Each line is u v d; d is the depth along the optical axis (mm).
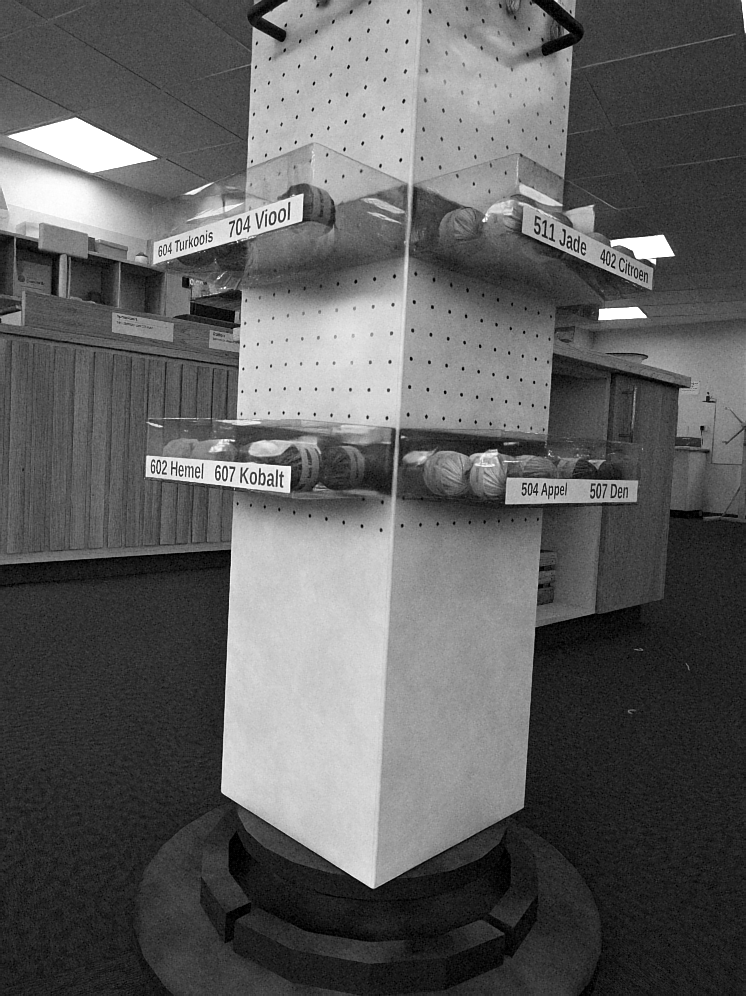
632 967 795
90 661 1789
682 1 2724
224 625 2217
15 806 1071
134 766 1223
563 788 1223
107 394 2823
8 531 2604
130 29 3095
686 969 796
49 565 2766
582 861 1001
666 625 2542
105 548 2875
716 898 931
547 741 1425
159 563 3090
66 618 2204
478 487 640
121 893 878
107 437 2848
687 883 961
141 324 2893
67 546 2769
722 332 8392
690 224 5179
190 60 3318
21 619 2165
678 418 8744
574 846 1039
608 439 2196
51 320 2649
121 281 4995
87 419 2775
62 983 729
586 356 1987
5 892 869
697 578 3692
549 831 1078
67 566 2815
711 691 1805
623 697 1722
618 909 897
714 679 1911
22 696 1525
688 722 1575
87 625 2134
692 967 800
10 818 1037
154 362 2950
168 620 2244
